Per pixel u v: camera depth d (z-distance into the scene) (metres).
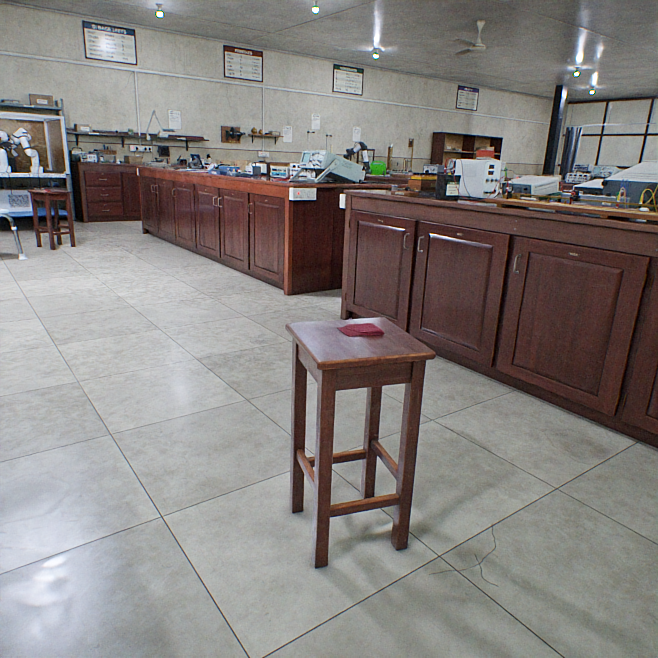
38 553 1.457
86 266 5.035
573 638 1.264
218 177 4.992
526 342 2.508
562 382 2.392
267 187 4.293
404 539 1.519
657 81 11.505
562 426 2.304
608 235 2.139
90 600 1.312
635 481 1.917
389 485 1.831
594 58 9.424
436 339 2.986
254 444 2.054
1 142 6.528
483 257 2.638
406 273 3.105
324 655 1.194
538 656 1.214
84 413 2.238
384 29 8.000
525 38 8.182
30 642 1.194
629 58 9.299
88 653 1.174
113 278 4.611
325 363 1.243
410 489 1.469
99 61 8.184
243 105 9.728
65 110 8.091
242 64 9.508
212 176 5.097
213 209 5.200
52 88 7.917
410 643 1.233
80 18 7.891
